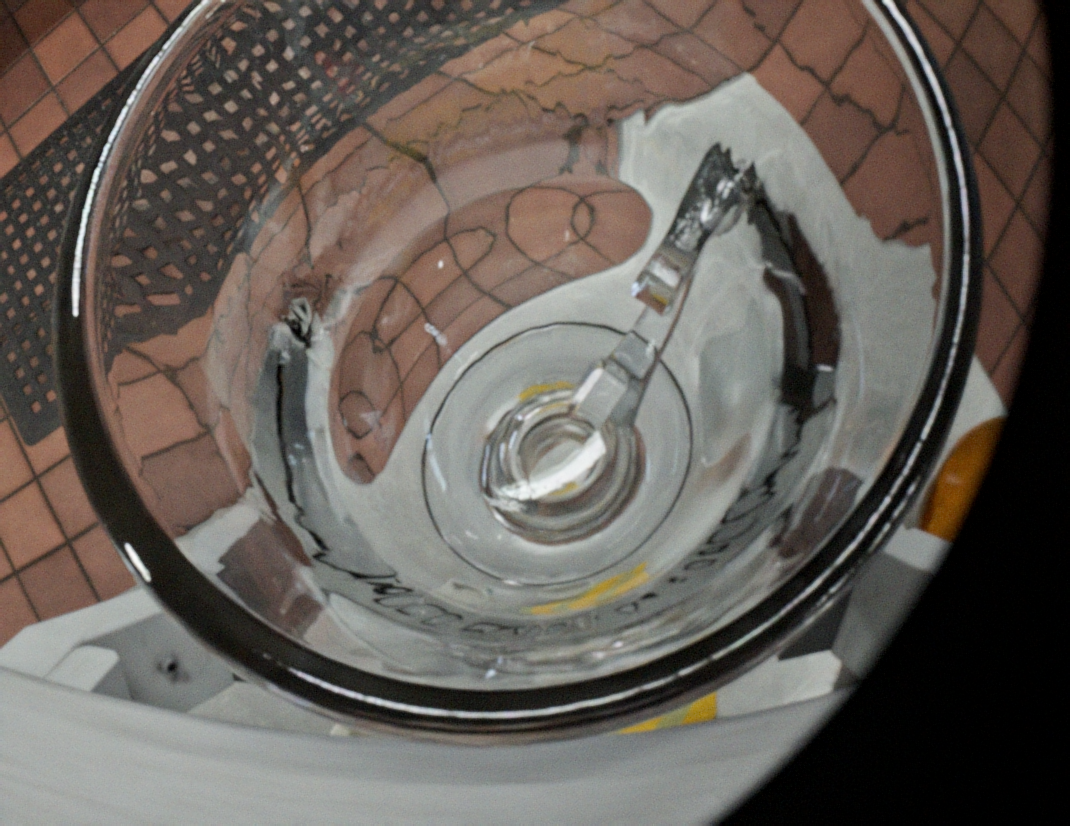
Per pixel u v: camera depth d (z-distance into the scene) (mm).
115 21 1901
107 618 81
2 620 1402
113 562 1362
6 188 1847
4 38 2063
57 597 1376
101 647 77
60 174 1780
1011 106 812
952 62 920
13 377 1622
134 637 79
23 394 1594
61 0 2019
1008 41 841
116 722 53
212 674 85
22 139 1888
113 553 1370
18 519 1487
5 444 1574
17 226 1778
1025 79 798
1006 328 703
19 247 1752
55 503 1468
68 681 68
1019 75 810
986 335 730
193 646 84
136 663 79
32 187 1803
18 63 2000
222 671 86
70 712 54
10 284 1723
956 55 917
